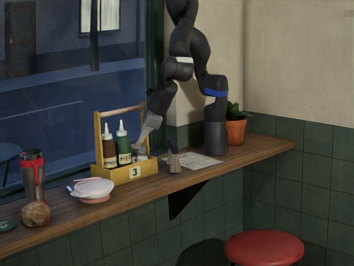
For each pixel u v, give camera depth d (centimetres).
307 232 250.3
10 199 160.2
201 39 186.4
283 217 256.5
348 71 216.3
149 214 215.8
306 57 226.2
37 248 170.6
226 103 210.5
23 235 134.0
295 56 229.3
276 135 246.4
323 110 228.3
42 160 152.6
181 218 233.1
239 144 230.5
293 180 247.3
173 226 229.7
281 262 187.5
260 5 232.7
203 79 204.4
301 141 239.2
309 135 235.9
